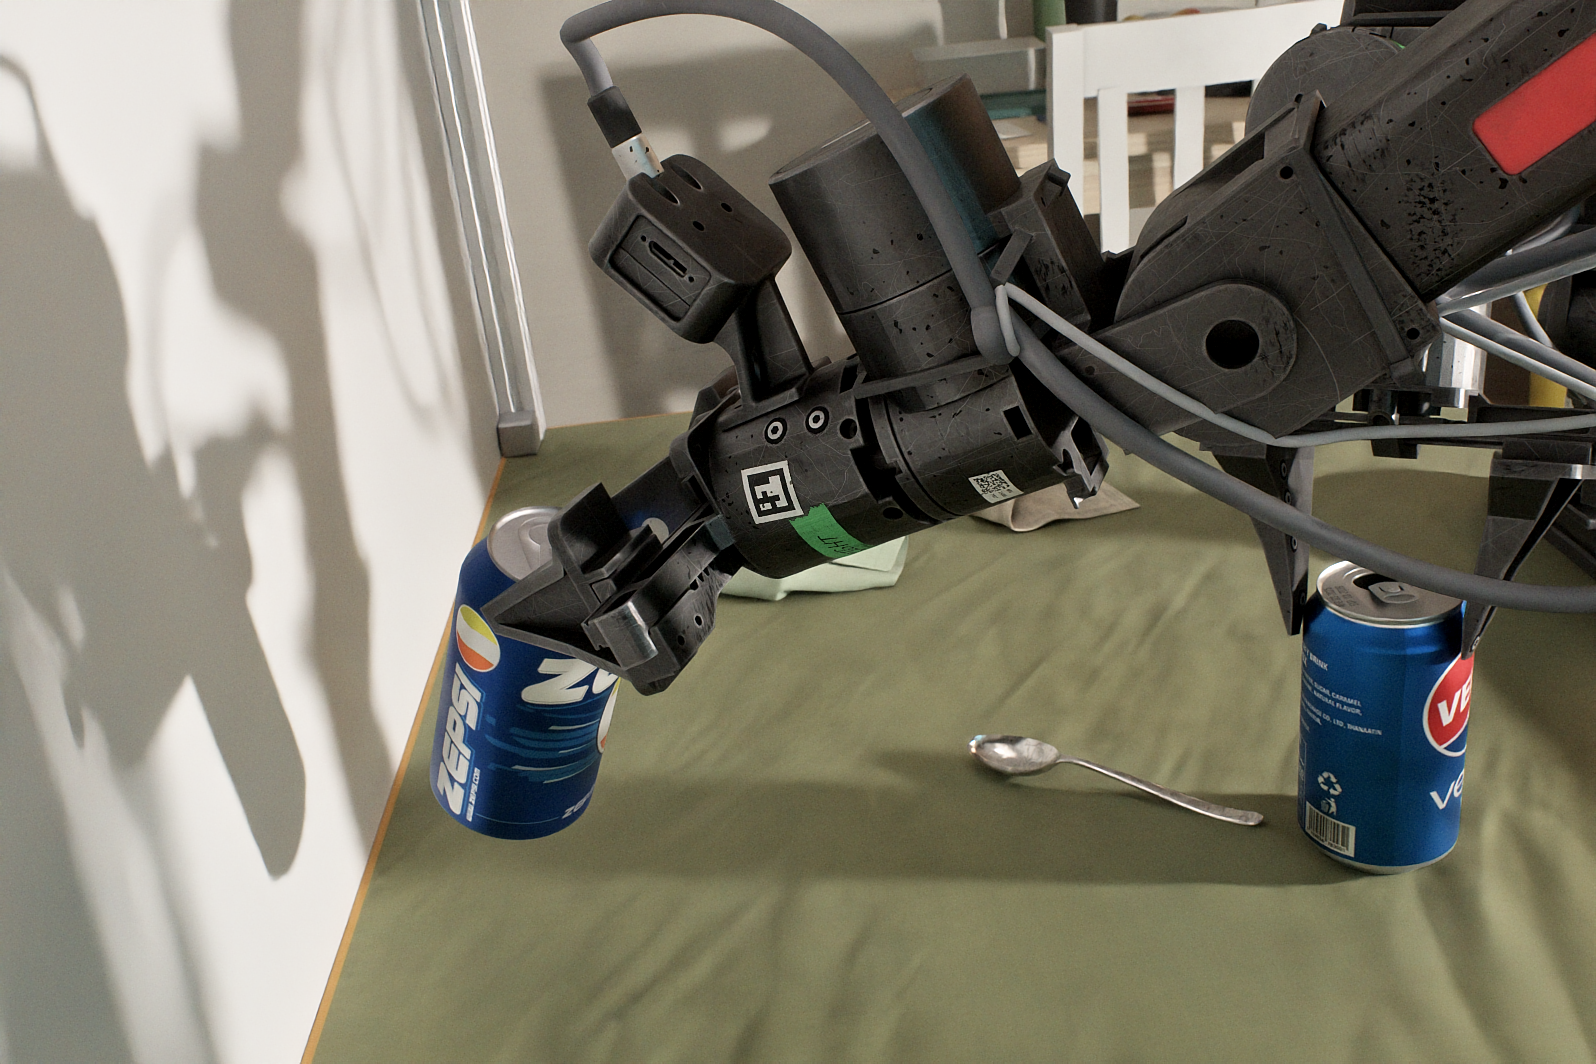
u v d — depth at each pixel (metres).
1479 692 0.754
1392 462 1.013
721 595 0.937
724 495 0.467
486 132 1.125
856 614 0.896
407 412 0.905
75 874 0.439
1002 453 0.426
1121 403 0.401
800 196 0.413
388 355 0.875
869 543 0.468
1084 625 0.856
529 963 0.642
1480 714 0.736
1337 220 0.372
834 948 0.631
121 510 0.498
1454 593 0.419
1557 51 0.350
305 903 0.629
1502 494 0.556
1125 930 0.622
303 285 0.727
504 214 1.167
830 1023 0.591
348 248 0.816
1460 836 0.655
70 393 0.471
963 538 0.975
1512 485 0.550
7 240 0.443
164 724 0.512
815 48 0.378
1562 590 0.419
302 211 0.740
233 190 0.644
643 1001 0.614
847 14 2.569
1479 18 0.363
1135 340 0.393
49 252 0.468
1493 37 0.353
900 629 0.874
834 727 0.786
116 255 0.517
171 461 0.544
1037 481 0.435
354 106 0.865
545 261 2.708
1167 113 2.154
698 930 0.650
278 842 0.606
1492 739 0.717
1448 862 0.640
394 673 0.808
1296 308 0.386
